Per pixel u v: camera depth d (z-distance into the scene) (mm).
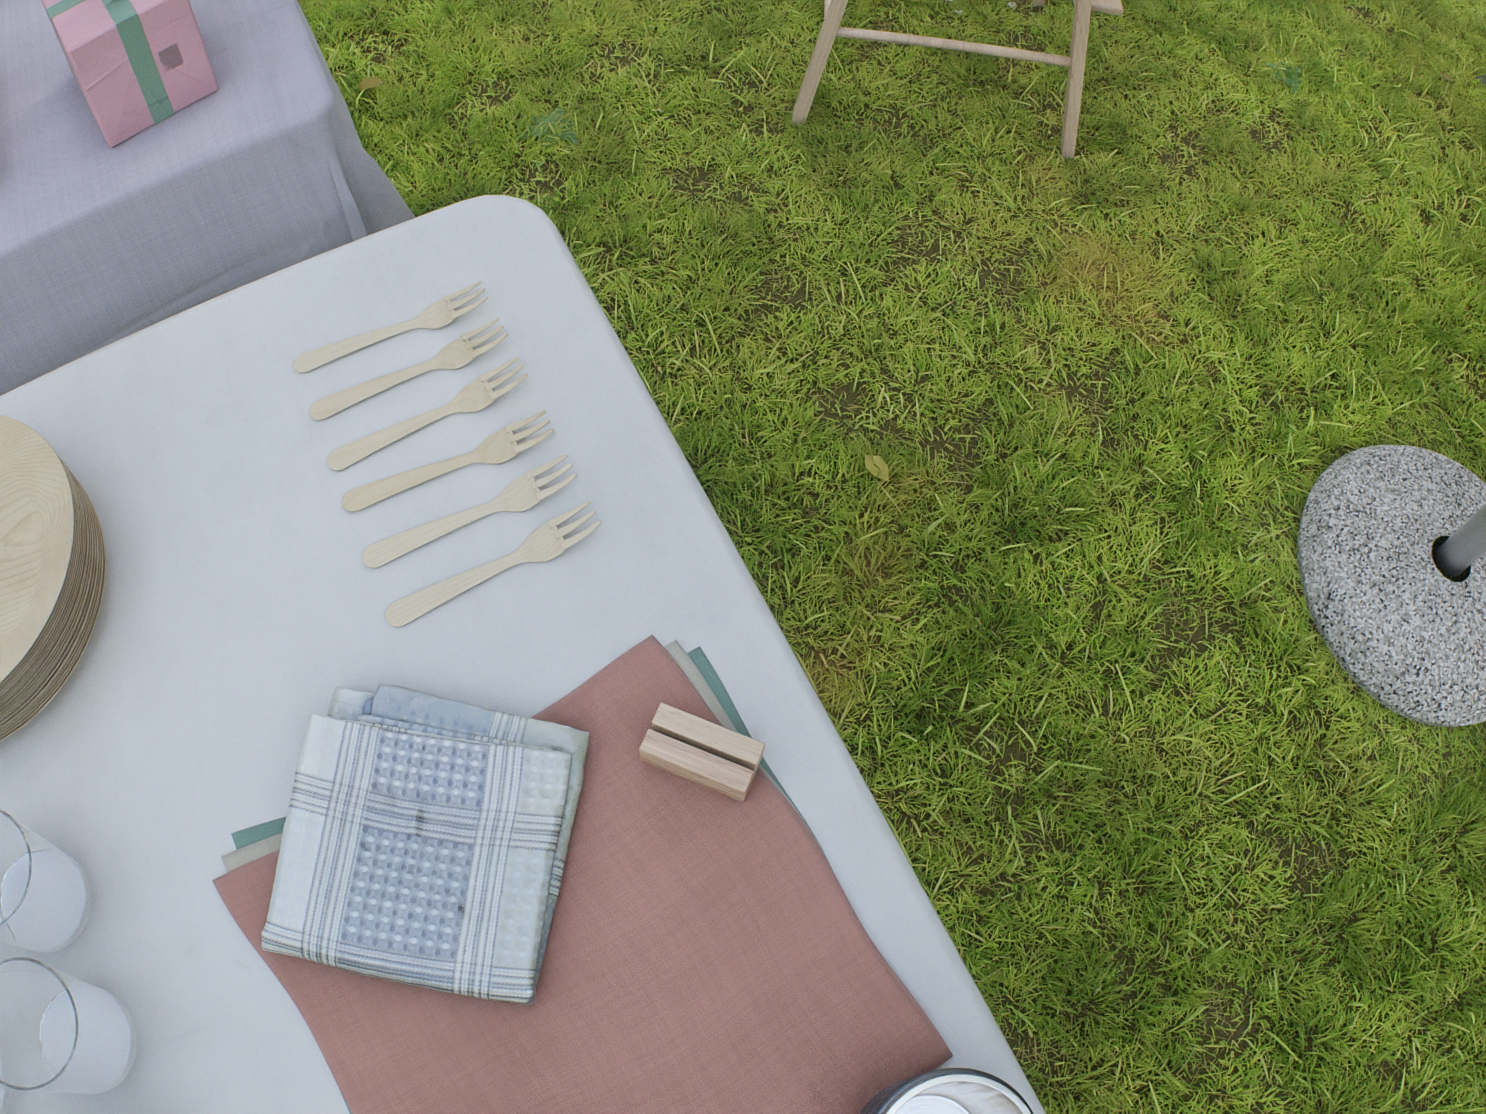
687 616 810
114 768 746
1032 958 1411
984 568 1635
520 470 855
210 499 838
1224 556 1676
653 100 2037
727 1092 674
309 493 842
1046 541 1665
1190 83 2159
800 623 1604
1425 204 2057
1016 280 1896
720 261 1859
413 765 735
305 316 911
